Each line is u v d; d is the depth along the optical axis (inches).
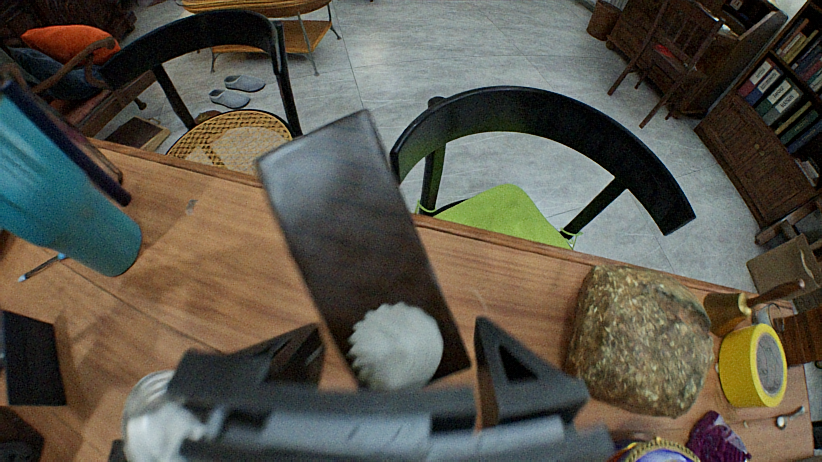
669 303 8.58
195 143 28.35
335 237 4.55
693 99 64.32
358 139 4.46
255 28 21.67
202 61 63.57
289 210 4.45
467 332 10.73
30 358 6.00
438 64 67.82
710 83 59.17
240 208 12.21
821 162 41.60
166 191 12.18
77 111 30.01
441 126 17.30
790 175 45.18
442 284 11.56
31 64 19.77
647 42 56.28
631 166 18.08
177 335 9.24
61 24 41.31
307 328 4.48
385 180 4.54
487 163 53.72
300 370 3.71
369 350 3.96
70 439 6.08
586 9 106.63
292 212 4.46
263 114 31.19
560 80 71.19
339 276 4.60
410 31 75.09
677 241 50.14
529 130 20.52
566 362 9.84
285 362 3.29
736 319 10.14
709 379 10.05
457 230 12.77
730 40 46.22
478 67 69.02
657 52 55.35
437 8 84.84
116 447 5.61
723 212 56.35
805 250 37.83
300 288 10.88
